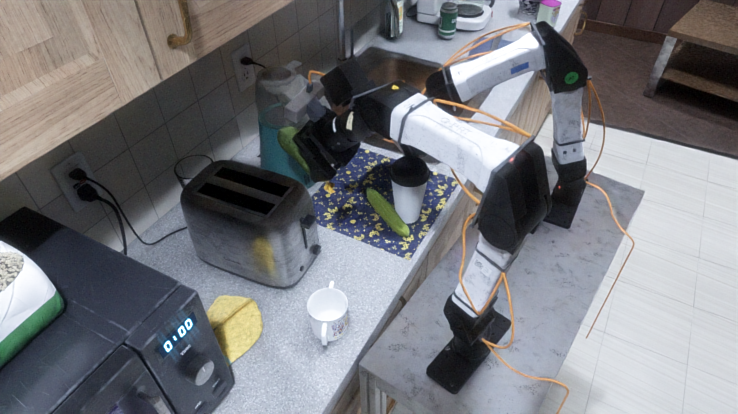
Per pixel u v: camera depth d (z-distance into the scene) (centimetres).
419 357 97.5
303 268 109.5
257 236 99.2
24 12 54.2
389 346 99.2
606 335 206.4
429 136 72.1
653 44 386.8
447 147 70.7
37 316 66.4
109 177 108.8
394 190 117.8
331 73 80.6
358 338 101.4
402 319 103.6
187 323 74.4
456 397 91.8
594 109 324.1
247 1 83.2
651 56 373.4
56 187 98.7
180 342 74.6
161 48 71.1
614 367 196.3
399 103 76.0
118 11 63.6
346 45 179.7
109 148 106.5
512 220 66.3
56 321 70.4
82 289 74.3
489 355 97.7
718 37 296.9
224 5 79.0
